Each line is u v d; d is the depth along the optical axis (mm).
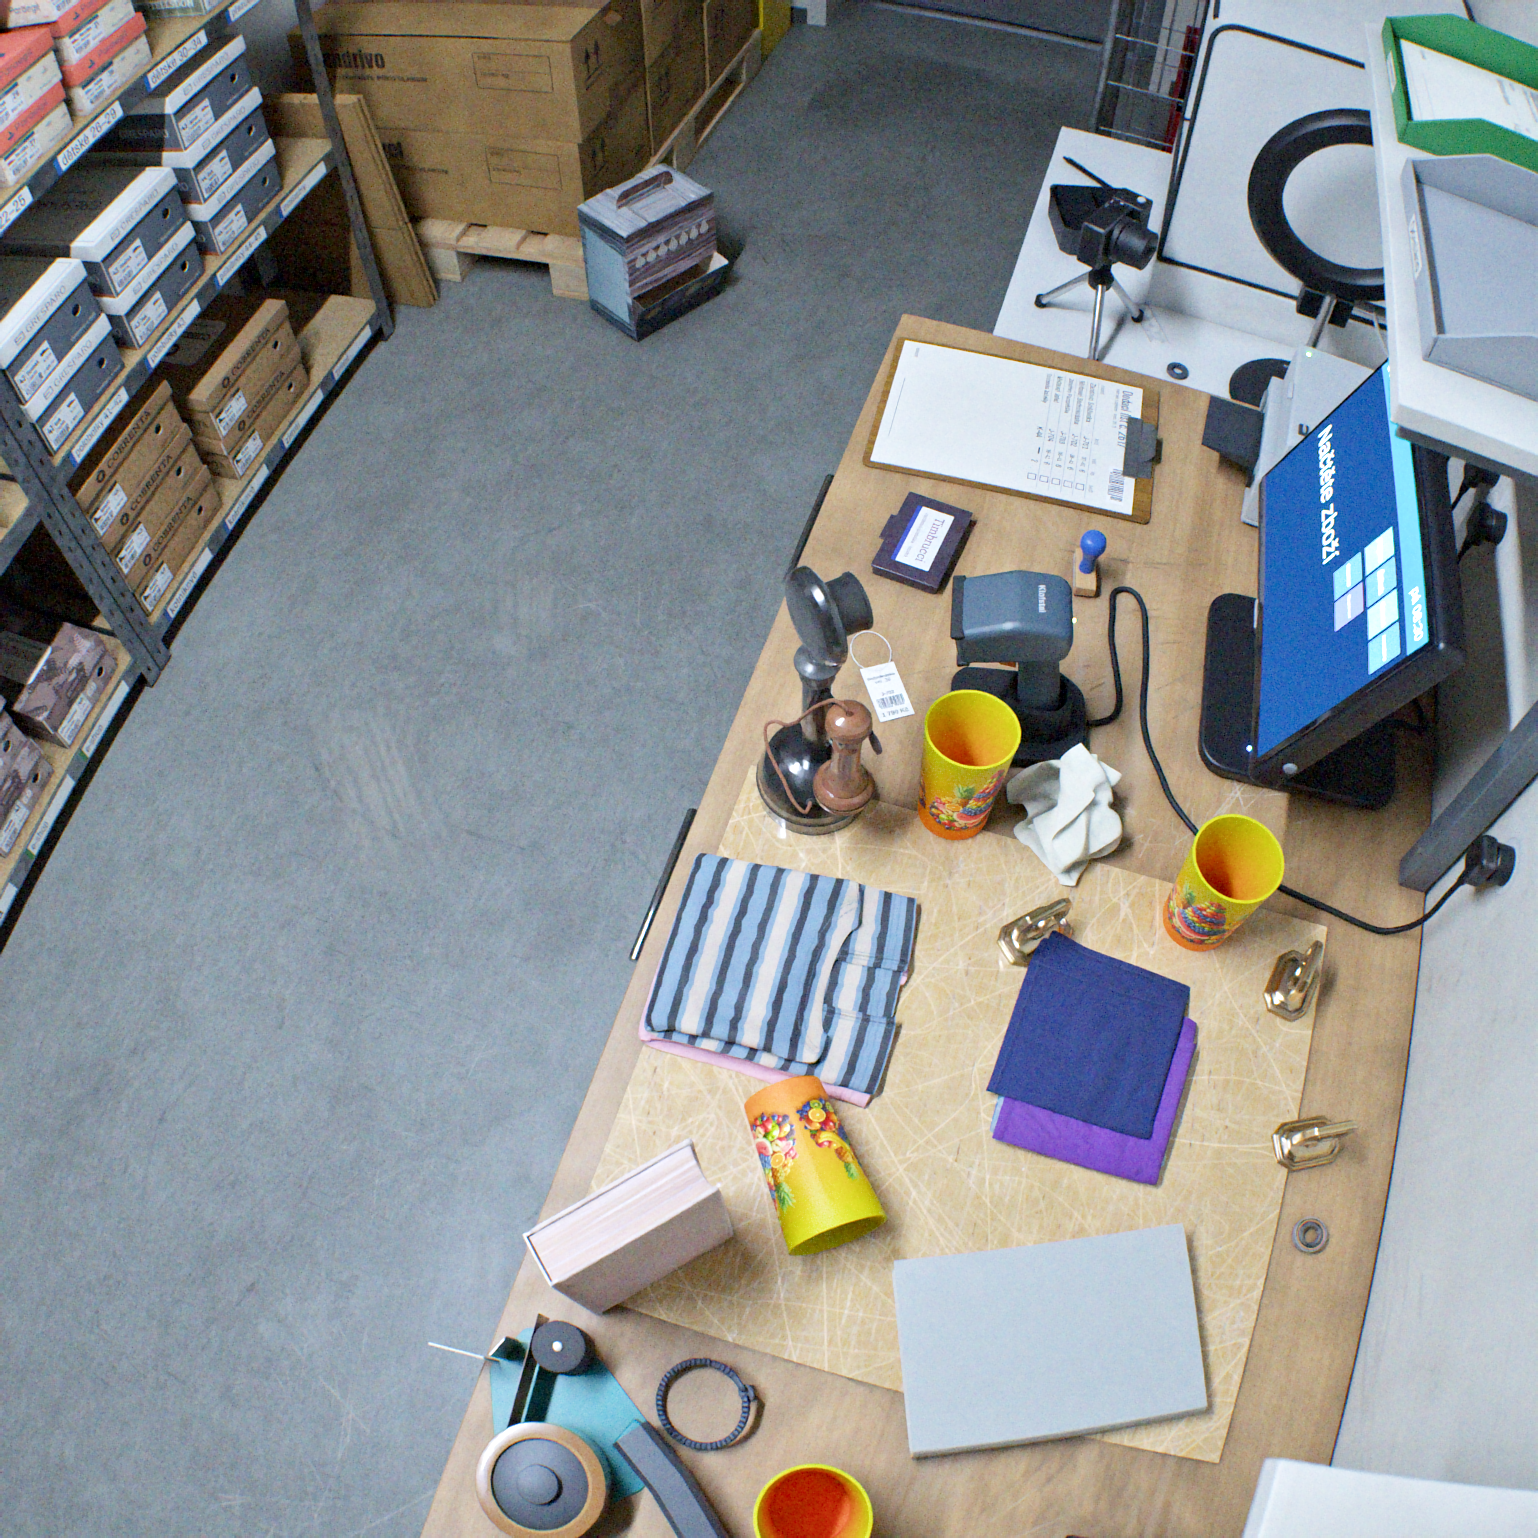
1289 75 1293
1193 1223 970
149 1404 1599
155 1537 1491
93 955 1965
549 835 2092
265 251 2684
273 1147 1819
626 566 2366
